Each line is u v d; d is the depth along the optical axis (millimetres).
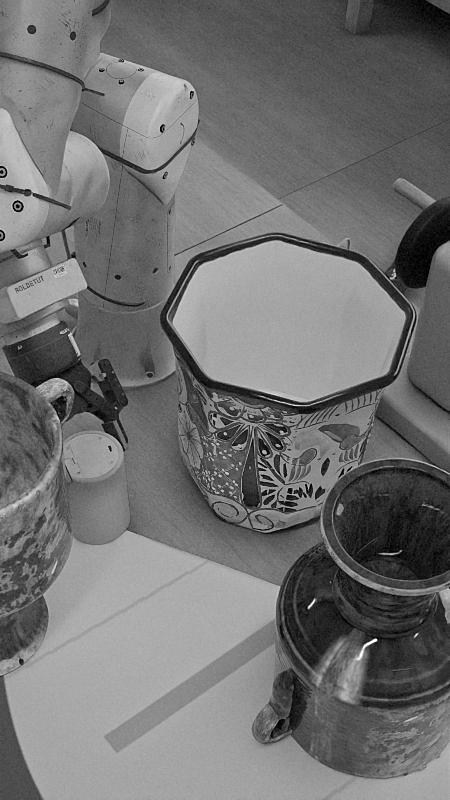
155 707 1207
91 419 1483
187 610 1289
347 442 1271
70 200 1121
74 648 1251
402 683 1048
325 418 1208
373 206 2853
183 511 1387
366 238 2764
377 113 3143
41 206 1052
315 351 1425
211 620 1282
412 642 1057
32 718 1191
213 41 3366
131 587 1308
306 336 1414
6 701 1203
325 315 1384
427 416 1453
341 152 3007
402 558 1104
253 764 1168
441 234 1370
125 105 1247
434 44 3415
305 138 3044
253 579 1322
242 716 1204
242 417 1217
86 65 1265
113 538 1345
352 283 1343
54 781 1146
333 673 1057
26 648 1233
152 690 1220
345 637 1062
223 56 3311
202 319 1346
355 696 1051
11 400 1132
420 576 1097
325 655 1063
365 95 3203
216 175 1862
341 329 1387
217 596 1304
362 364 1365
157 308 1465
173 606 1292
